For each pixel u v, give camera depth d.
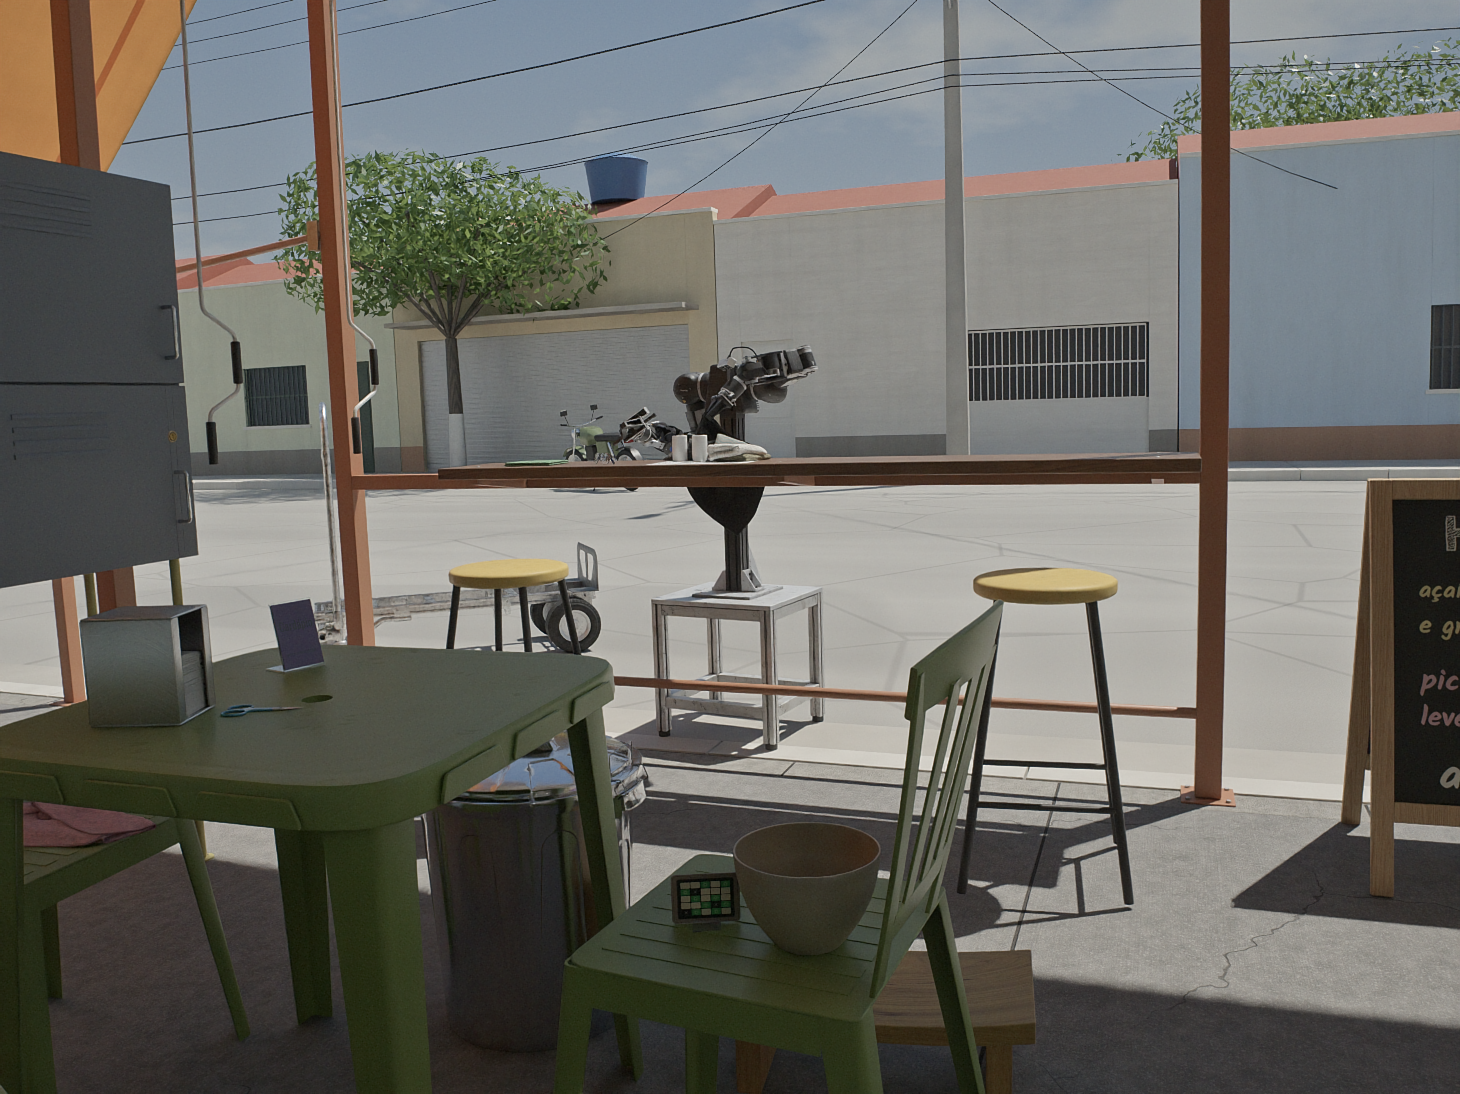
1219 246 2.930
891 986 1.850
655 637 3.859
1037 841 2.866
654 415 3.725
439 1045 2.010
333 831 1.269
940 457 3.120
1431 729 2.464
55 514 2.460
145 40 3.952
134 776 1.298
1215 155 2.907
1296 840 2.799
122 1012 2.141
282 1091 1.875
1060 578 2.560
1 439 2.338
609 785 1.836
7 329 2.346
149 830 1.879
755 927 1.463
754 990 1.302
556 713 1.567
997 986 1.813
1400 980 2.101
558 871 1.940
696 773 3.506
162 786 1.285
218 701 1.620
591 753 1.778
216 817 1.258
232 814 1.251
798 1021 1.256
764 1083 1.859
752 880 1.348
